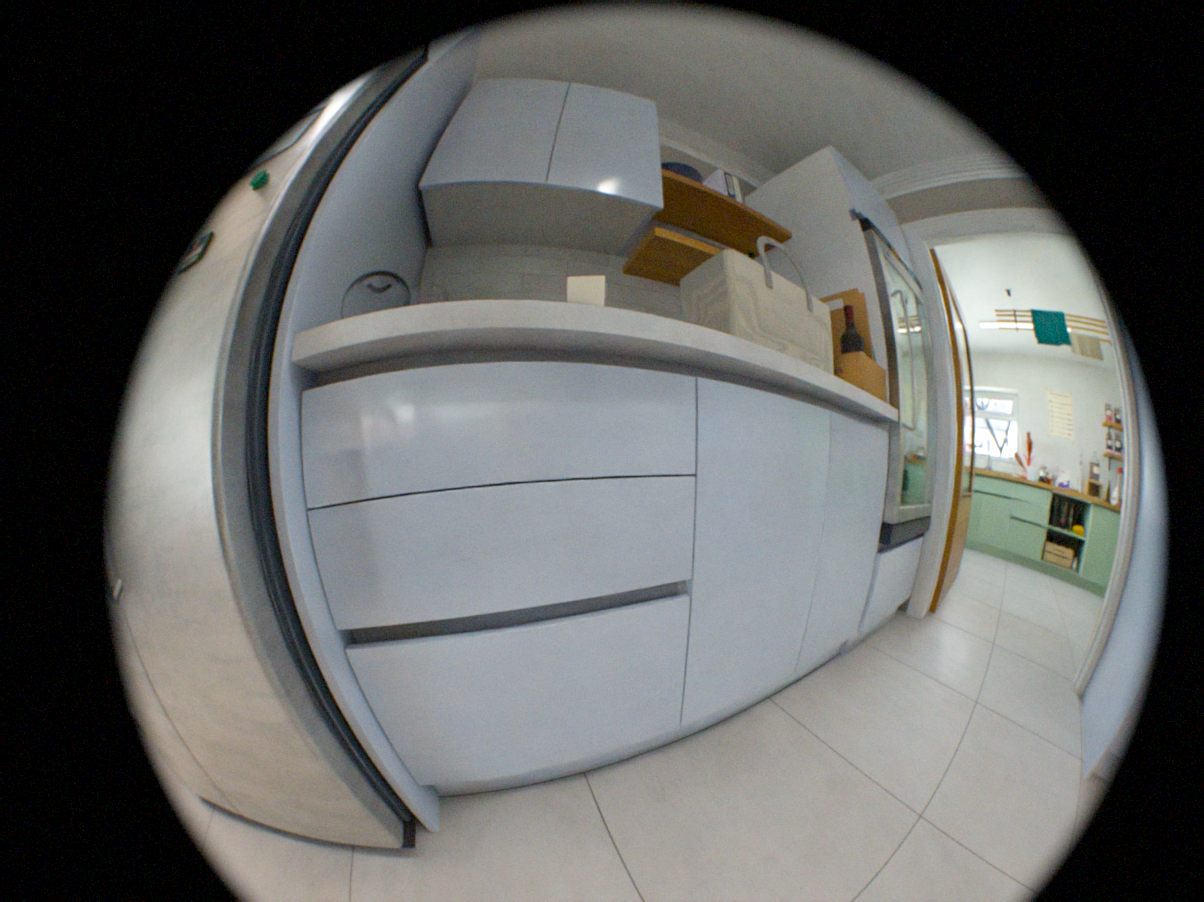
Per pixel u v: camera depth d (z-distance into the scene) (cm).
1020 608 96.8
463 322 27.9
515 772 49.1
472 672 41.7
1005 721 41.8
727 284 50.0
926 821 30.6
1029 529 145.5
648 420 44.2
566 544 43.6
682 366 49.1
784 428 55.8
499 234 63.1
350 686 31.3
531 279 76.8
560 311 32.1
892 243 63.3
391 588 34.3
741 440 52.0
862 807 42.3
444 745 41.8
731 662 65.1
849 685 84.6
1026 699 42.8
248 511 17.2
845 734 65.4
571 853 41.4
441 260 62.2
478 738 44.3
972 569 169.7
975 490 208.9
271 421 18.3
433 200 38.5
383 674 35.5
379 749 33.1
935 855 21.2
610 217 62.4
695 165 80.4
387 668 35.6
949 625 104.5
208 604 11.7
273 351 16.7
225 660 13.1
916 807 35.5
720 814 50.1
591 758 63.0
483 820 45.5
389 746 36.9
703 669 61.7
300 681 23.0
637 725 58.2
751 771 60.5
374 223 24.5
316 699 26.3
